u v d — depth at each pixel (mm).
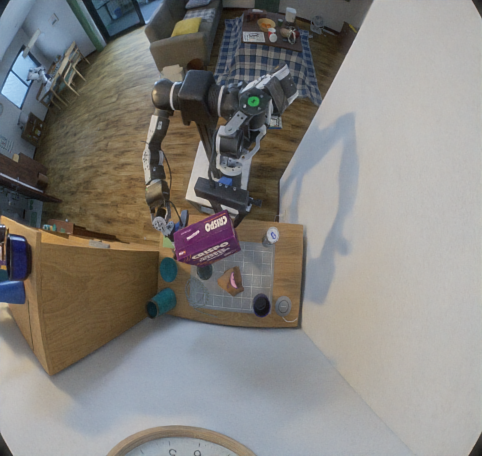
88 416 144
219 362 520
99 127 1828
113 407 209
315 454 174
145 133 1797
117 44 2071
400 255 262
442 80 86
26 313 148
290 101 385
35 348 139
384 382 223
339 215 565
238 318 833
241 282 850
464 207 89
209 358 535
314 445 196
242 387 404
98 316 389
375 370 267
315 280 738
